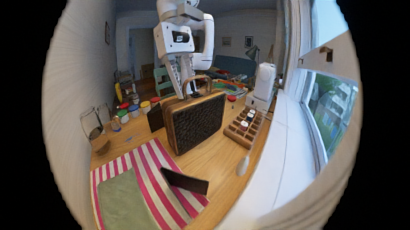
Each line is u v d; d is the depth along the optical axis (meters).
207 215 0.157
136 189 0.176
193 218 0.147
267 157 0.179
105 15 0.574
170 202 0.175
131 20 2.162
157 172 0.242
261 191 0.118
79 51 0.182
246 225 0.075
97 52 0.509
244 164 0.130
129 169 0.222
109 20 0.872
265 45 2.383
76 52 0.152
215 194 0.204
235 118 0.473
